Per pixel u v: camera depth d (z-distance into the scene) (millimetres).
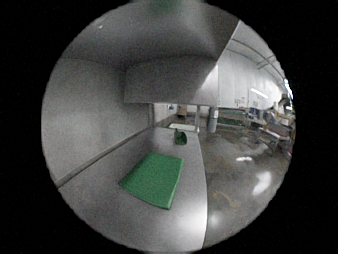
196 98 347
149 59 347
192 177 302
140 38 160
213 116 1516
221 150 871
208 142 1125
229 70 3013
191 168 363
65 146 124
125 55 261
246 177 342
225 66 3022
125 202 153
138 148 532
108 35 79
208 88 316
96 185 165
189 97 355
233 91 3339
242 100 3243
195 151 525
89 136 295
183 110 3372
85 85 215
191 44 198
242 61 2309
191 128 1186
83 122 252
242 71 2626
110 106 439
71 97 148
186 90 350
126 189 196
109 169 287
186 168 365
